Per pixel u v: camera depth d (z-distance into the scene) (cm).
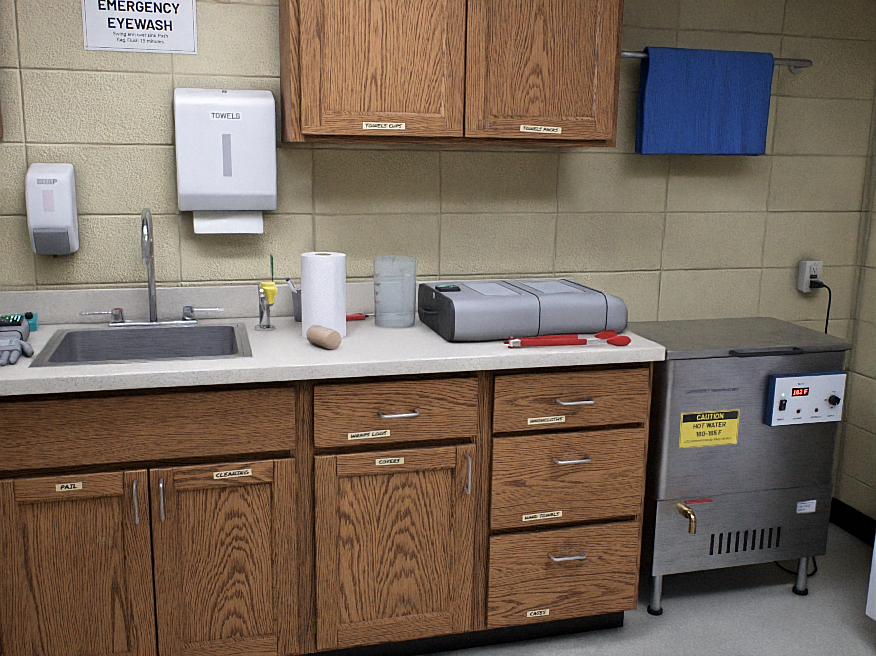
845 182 316.3
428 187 276.5
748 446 266.2
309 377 212.6
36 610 210.1
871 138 315.5
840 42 304.5
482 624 244.7
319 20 226.7
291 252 269.3
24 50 239.4
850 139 313.3
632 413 241.4
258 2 252.6
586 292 251.4
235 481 215.8
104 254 255.2
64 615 212.1
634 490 246.5
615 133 256.5
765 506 272.9
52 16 239.6
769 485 271.2
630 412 241.2
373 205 273.0
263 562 222.8
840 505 339.6
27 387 196.0
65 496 205.7
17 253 249.1
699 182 301.0
